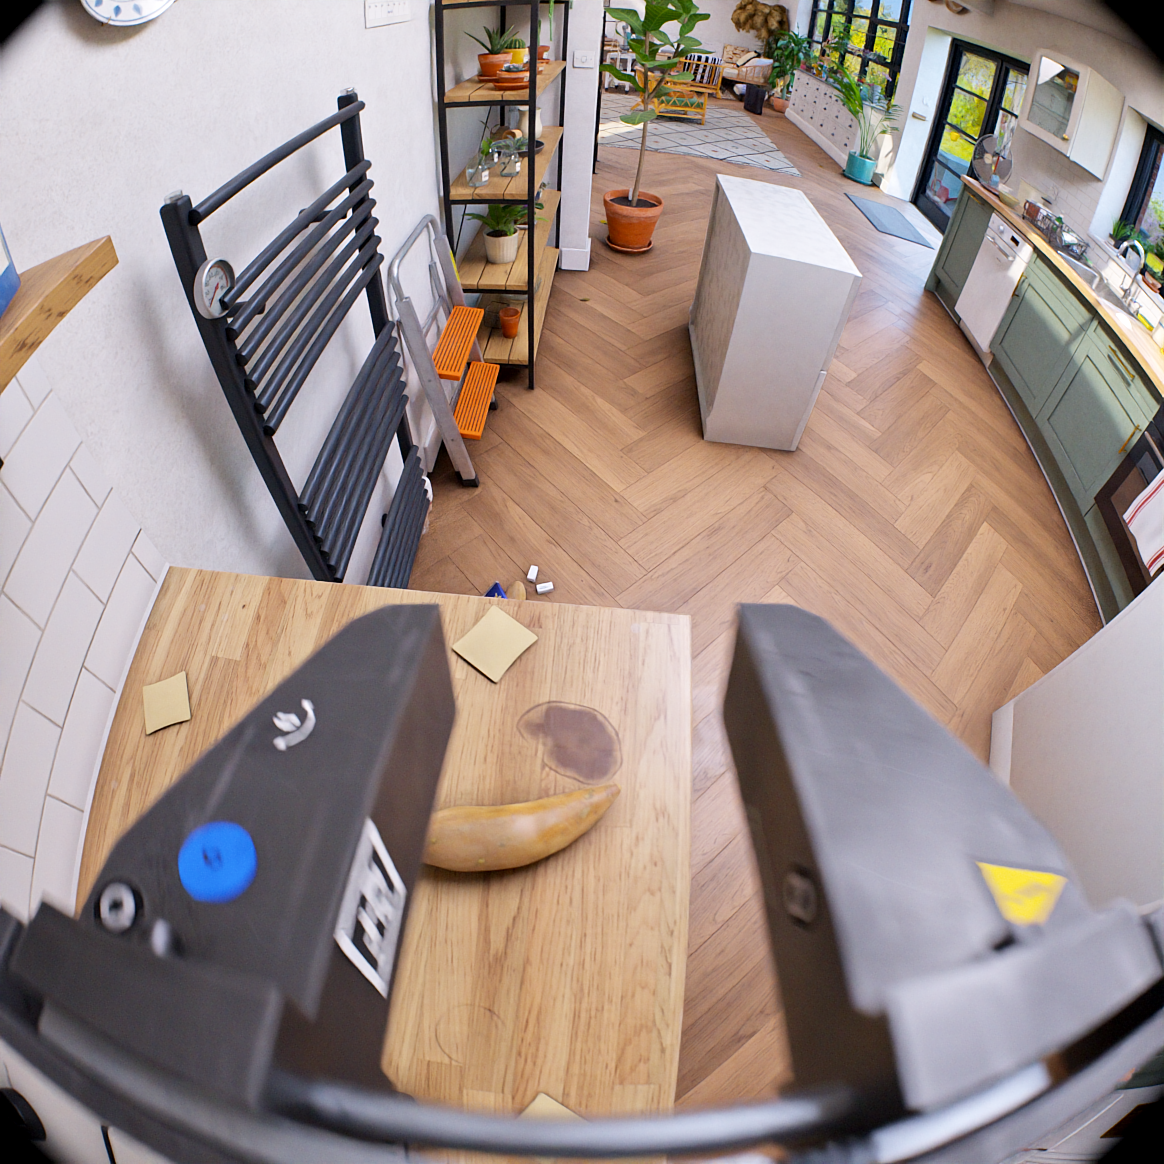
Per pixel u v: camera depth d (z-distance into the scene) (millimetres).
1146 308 1571
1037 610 1737
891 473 2052
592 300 2571
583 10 1570
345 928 50
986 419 2334
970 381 2504
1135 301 1561
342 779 66
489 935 442
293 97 639
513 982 419
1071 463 1901
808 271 1459
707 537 1833
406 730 79
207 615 595
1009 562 1852
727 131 4947
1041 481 2133
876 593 1746
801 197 1796
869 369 2431
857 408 2254
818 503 1939
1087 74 1033
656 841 495
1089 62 1083
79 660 462
